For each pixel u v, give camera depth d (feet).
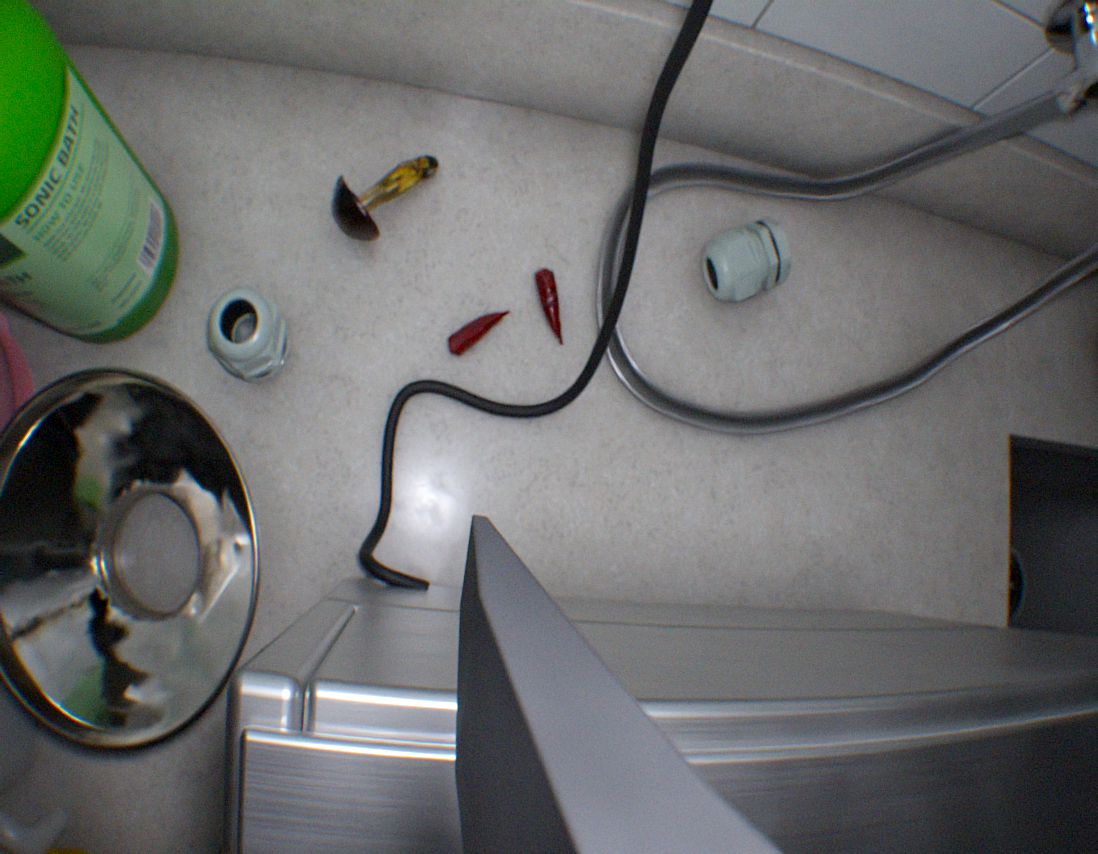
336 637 0.599
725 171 1.425
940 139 1.283
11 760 0.883
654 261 1.399
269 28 1.155
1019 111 1.087
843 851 0.453
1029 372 1.621
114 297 0.983
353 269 1.250
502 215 1.334
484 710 0.173
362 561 1.070
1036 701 0.532
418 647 0.564
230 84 1.237
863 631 0.945
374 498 1.204
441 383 1.241
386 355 1.244
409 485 1.223
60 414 0.909
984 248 1.636
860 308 1.508
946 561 1.478
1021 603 2.444
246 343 1.033
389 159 1.295
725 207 1.457
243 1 1.083
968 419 1.547
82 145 0.753
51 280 0.822
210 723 1.078
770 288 1.456
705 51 1.157
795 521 1.396
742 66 1.184
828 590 1.394
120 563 1.077
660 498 1.333
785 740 0.471
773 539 1.379
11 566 0.868
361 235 1.198
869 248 1.538
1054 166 1.312
